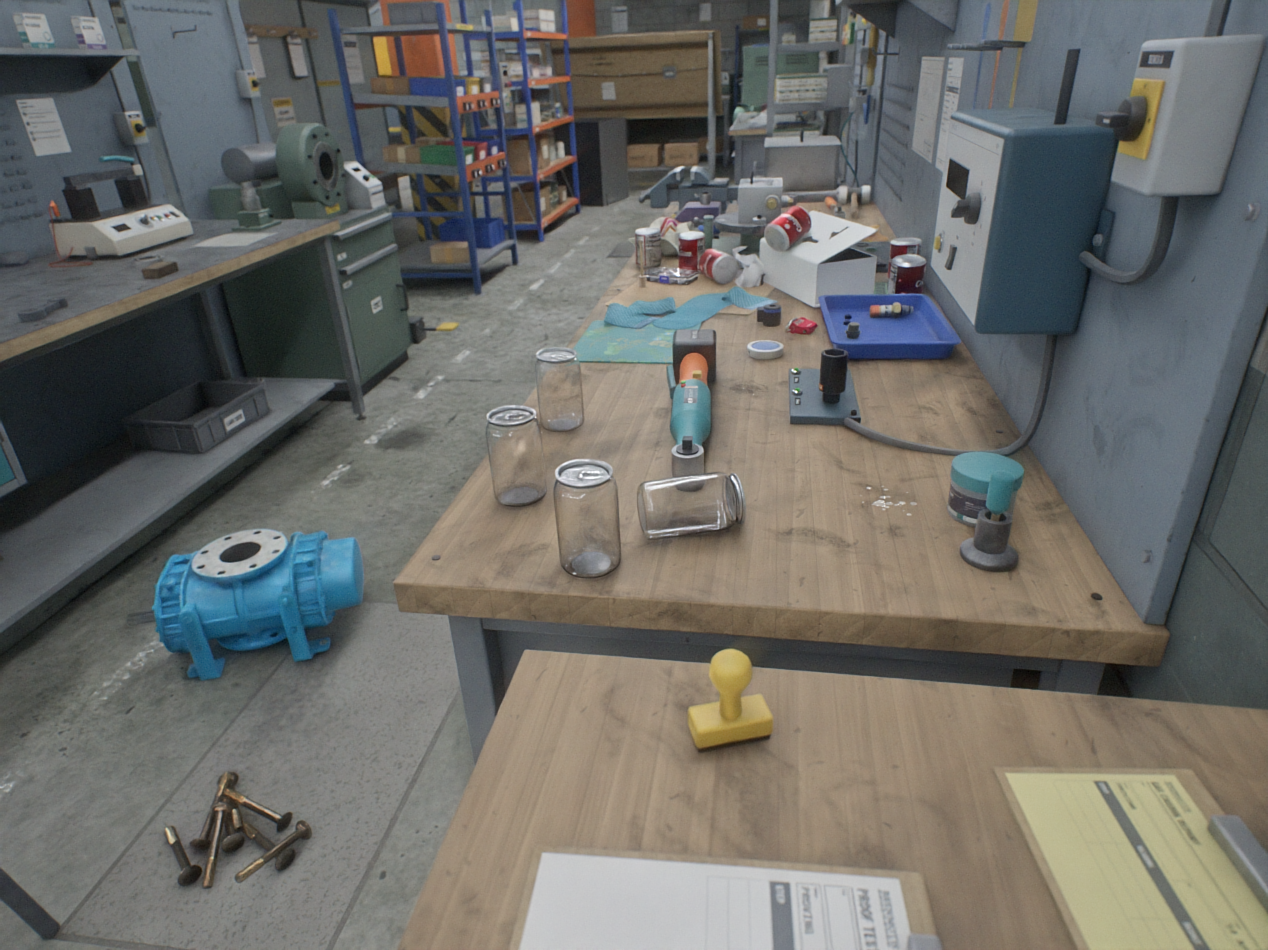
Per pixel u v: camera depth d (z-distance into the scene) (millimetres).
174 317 3370
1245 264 599
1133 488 761
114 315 2159
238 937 1450
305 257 3477
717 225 2126
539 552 886
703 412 1087
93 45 2832
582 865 480
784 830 499
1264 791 513
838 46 4423
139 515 2499
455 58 6362
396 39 5632
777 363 1396
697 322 1614
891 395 1244
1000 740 556
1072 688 802
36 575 2220
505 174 5926
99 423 3015
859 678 616
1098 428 845
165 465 2816
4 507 2586
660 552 876
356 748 1835
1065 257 874
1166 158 627
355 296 3661
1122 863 468
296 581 2051
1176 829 487
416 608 857
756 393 1276
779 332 1551
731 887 463
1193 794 509
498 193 6005
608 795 528
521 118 6660
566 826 508
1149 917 439
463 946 443
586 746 567
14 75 2652
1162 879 459
